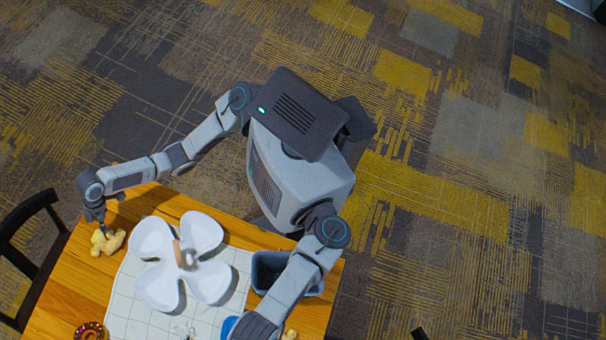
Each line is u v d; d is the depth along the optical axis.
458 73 3.406
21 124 1.687
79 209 1.675
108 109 2.003
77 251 1.068
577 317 2.657
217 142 1.289
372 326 2.097
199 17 2.603
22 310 1.037
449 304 2.354
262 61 2.664
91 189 0.974
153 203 1.284
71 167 1.748
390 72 3.106
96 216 1.038
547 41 4.177
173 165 1.235
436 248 2.518
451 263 2.506
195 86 2.347
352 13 3.253
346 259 2.240
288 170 1.104
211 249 1.266
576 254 2.940
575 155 3.482
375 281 2.244
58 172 1.697
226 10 2.735
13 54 1.817
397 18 3.442
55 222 1.192
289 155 1.128
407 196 2.626
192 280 1.200
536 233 2.895
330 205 1.155
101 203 1.031
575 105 3.830
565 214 3.098
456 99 3.247
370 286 2.216
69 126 1.837
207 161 2.157
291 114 0.967
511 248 2.745
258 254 1.260
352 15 3.242
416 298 2.291
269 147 1.112
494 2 4.147
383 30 3.301
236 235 1.376
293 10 3.007
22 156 1.621
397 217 2.519
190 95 2.302
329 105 0.979
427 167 2.808
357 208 2.435
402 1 3.579
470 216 2.746
